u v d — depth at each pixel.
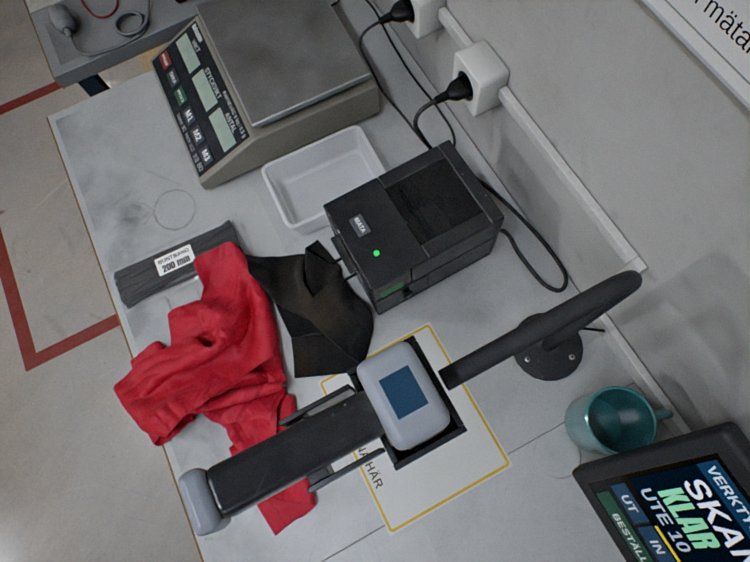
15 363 1.696
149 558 1.470
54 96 2.061
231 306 0.719
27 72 2.113
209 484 0.283
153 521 1.502
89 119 0.879
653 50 0.396
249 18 0.796
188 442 0.686
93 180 0.837
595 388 0.670
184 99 0.815
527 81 0.581
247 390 0.674
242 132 0.757
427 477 0.649
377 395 0.306
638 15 0.394
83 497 1.539
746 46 0.317
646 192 0.484
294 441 0.297
